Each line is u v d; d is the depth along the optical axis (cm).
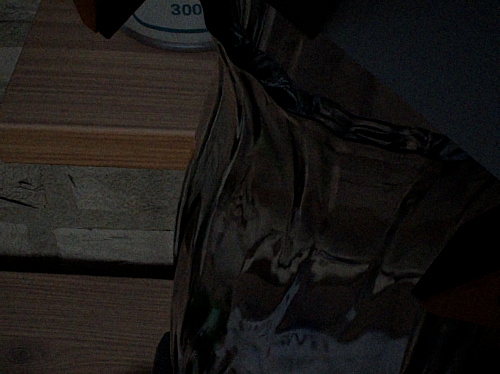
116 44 41.1
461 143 8.3
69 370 57.5
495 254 13.4
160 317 59.7
